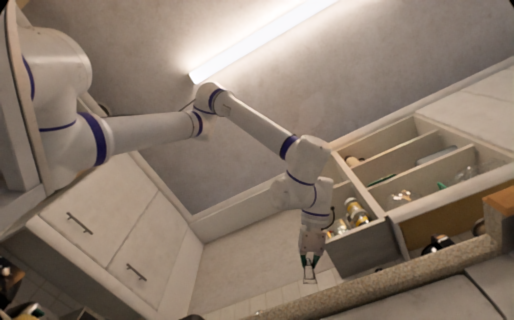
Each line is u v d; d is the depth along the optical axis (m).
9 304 0.766
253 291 1.369
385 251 1.079
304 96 1.729
